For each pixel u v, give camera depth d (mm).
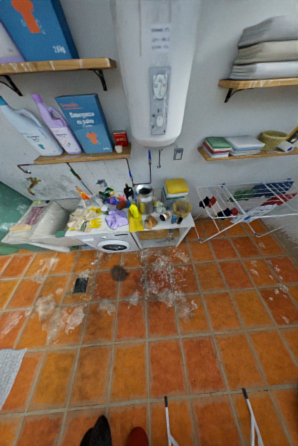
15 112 565
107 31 458
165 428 869
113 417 904
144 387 985
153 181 1198
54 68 409
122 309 1315
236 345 1113
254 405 914
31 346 1160
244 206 1827
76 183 1141
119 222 995
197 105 682
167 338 1160
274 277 1456
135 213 959
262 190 1268
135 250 1710
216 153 756
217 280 1459
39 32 379
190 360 1067
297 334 1143
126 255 1702
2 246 1604
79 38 467
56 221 1302
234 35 488
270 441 824
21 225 1054
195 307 1302
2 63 393
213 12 441
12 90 575
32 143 670
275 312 1250
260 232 1855
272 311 1256
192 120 747
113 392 975
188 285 1437
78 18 432
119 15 315
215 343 1127
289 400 921
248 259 1602
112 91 605
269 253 1643
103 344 1151
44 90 584
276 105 711
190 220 1004
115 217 1005
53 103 628
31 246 1499
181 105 483
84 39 470
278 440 825
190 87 614
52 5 344
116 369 1050
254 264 1559
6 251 1643
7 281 1542
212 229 1921
